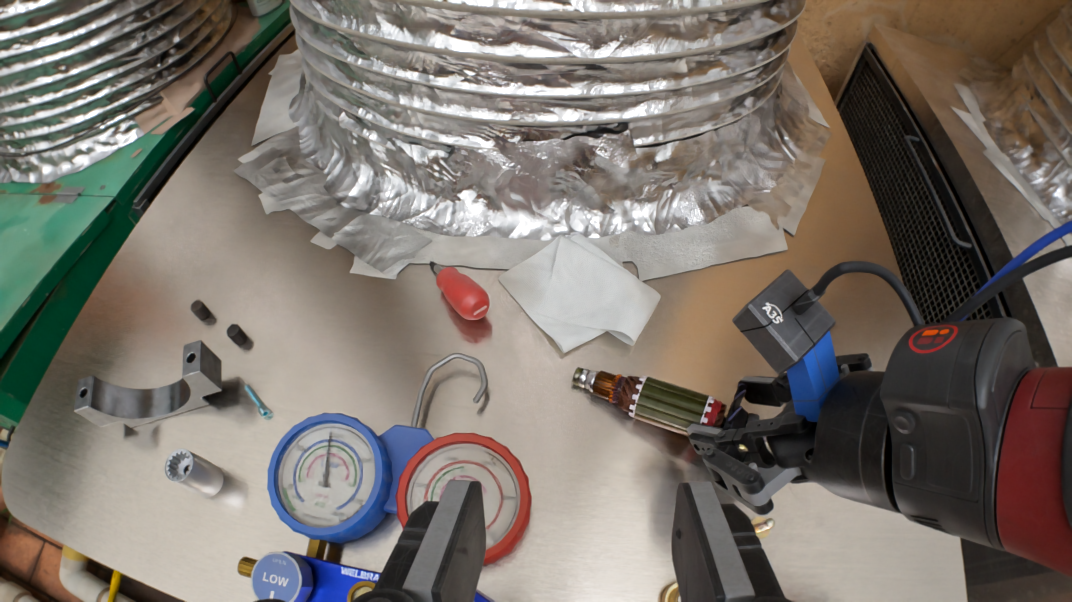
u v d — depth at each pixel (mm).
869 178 911
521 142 469
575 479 385
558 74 414
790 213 542
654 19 375
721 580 74
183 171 591
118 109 747
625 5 361
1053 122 586
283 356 440
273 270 495
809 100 681
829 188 572
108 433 392
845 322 464
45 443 381
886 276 223
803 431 271
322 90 529
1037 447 134
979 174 614
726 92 472
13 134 677
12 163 734
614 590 339
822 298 480
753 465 272
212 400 415
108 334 451
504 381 430
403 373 433
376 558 349
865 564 338
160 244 519
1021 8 810
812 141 621
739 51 439
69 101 676
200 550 343
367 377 430
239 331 437
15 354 552
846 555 344
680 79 434
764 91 538
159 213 548
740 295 480
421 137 485
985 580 480
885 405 192
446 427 407
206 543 346
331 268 495
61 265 619
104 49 658
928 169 711
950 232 612
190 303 473
